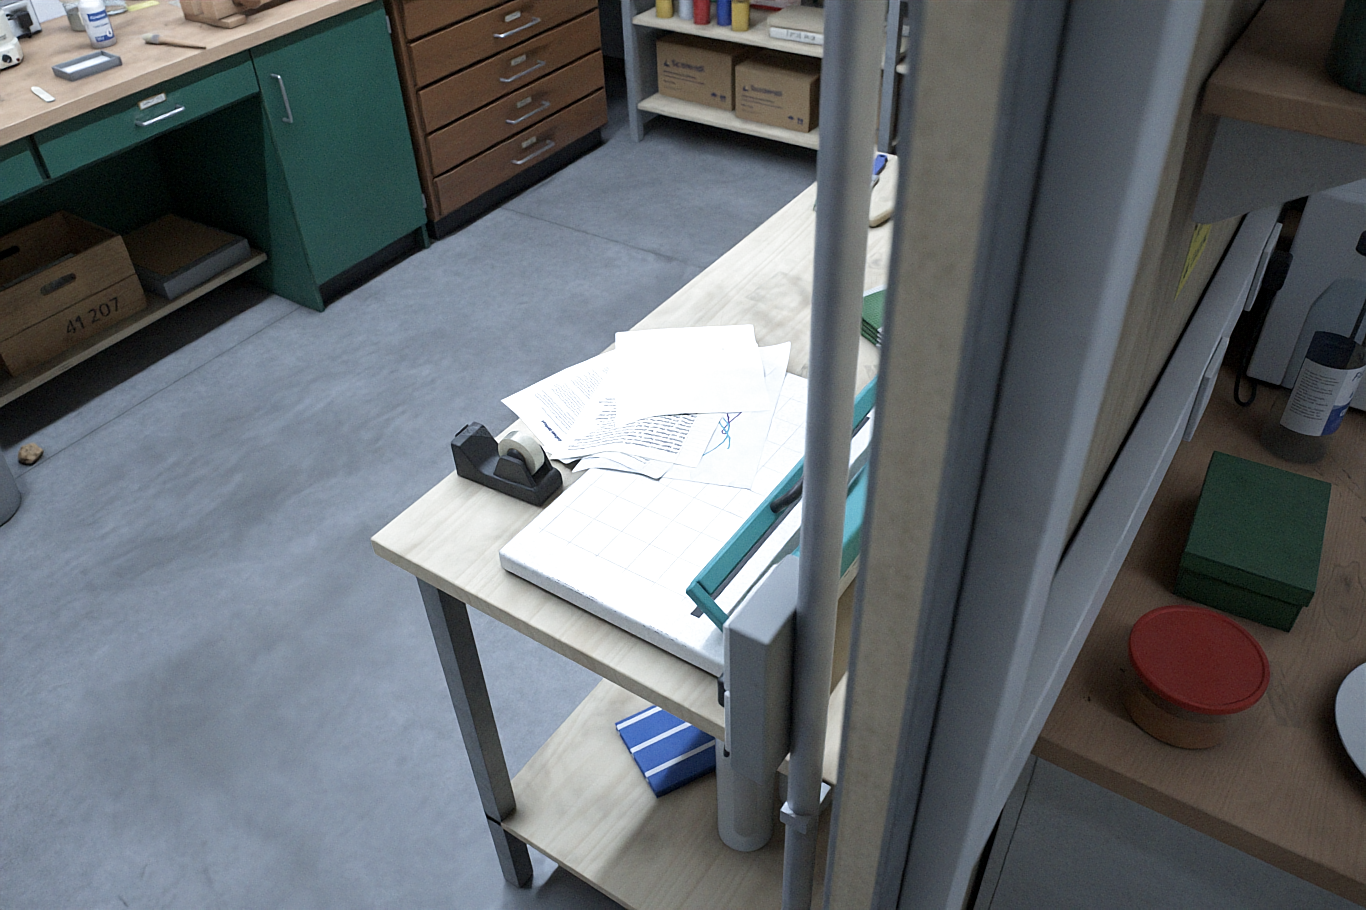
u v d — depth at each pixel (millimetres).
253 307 3445
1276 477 1188
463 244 3717
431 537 1326
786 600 861
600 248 3654
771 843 1680
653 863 1661
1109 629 1118
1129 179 369
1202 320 1117
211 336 3319
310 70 3031
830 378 684
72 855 1940
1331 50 660
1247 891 1004
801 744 942
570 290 3445
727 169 4104
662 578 1209
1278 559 1091
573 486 1337
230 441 2898
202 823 1987
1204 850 1006
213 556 2550
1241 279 1179
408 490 2711
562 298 3408
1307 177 766
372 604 2410
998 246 376
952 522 464
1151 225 690
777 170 4081
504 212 3894
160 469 2815
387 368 3141
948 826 650
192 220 3456
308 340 3277
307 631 2354
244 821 1988
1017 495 476
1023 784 1106
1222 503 1159
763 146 4258
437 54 3385
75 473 2816
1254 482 1183
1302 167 764
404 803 2009
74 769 2088
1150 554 1200
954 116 351
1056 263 403
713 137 4345
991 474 478
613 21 4828
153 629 2373
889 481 461
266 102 2946
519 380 3067
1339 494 1264
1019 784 1110
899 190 379
